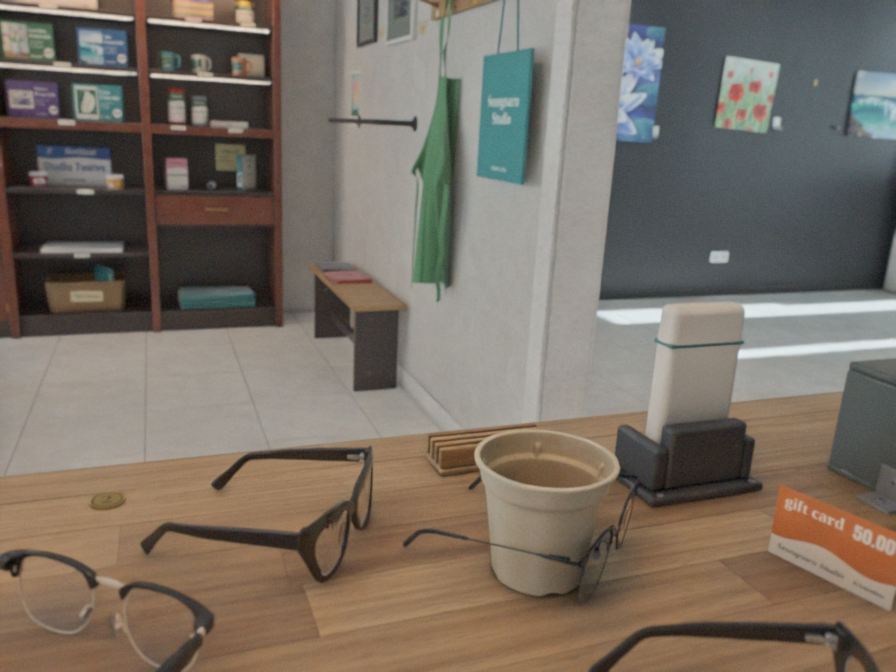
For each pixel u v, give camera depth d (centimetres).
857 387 67.0
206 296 437.1
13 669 40.1
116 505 57.0
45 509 56.2
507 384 251.2
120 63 396.7
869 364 66.8
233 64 414.9
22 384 338.3
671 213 574.4
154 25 416.2
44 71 403.8
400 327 360.0
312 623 45.0
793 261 630.8
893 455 64.0
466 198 276.2
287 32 443.8
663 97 544.8
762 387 386.8
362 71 400.6
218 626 44.3
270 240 460.3
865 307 595.2
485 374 268.0
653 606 48.3
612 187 550.0
